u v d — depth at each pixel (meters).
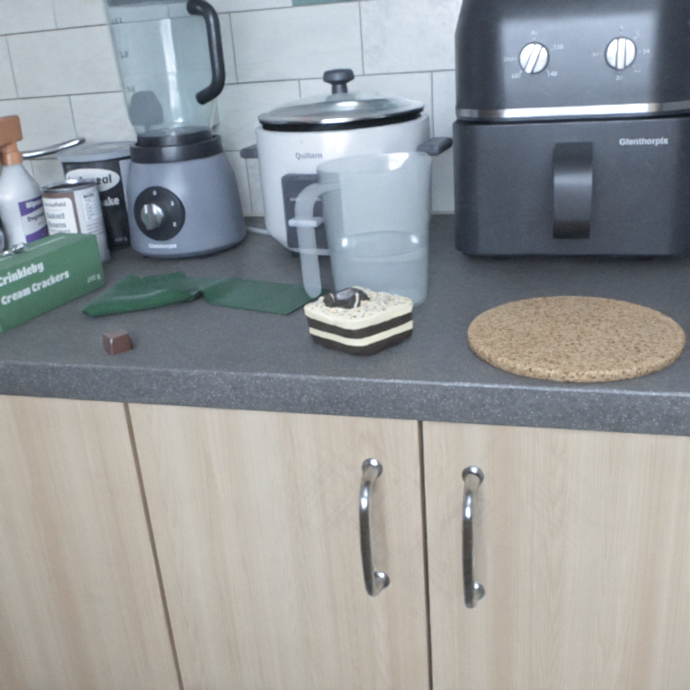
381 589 0.784
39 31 1.295
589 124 0.827
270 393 0.716
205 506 0.828
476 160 0.872
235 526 0.827
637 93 0.804
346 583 0.816
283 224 1.004
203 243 1.070
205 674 0.924
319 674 0.875
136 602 0.910
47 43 1.295
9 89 1.345
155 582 0.889
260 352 0.757
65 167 1.135
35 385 0.786
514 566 0.754
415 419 0.686
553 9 0.800
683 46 0.785
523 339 0.712
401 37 1.145
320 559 0.813
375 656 0.843
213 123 1.245
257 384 0.716
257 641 0.881
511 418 0.662
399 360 0.715
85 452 0.844
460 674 0.821
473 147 0.868
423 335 0.766
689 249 0.857
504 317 0.766
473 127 0.860
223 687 0.924
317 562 0.816
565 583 0.746
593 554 0.726
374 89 1.183
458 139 0.879
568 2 0.795
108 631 0.941
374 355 0.730
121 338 0.781
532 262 0.959
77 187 1.052
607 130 0.824
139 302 0.892
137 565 0.887
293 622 0.856
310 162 0.948
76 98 1.318
